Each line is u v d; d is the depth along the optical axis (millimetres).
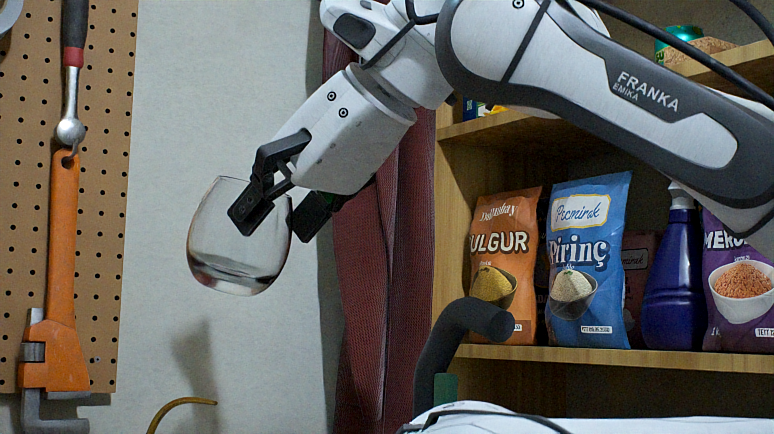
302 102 1427
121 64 1269
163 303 1295
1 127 1186
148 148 1302
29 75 1208
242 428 1338
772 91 1160
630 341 1362
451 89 845
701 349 1161
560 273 1297
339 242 1341
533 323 1382
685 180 663
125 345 1265
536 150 1562
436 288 1487
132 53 1277
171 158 1317
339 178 883
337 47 1385
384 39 811
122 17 1274
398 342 1410
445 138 1490
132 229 1282
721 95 660
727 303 1078
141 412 1268
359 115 832
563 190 1337
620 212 1250
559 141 1486
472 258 1465
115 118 1259
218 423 1321
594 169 1592
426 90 826
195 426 1304
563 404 1597
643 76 664
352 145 853
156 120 1311
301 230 948
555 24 679
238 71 1378
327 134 836
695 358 1065
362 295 1317
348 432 1360
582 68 674
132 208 1284
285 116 1411
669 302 1168
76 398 1164
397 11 818
